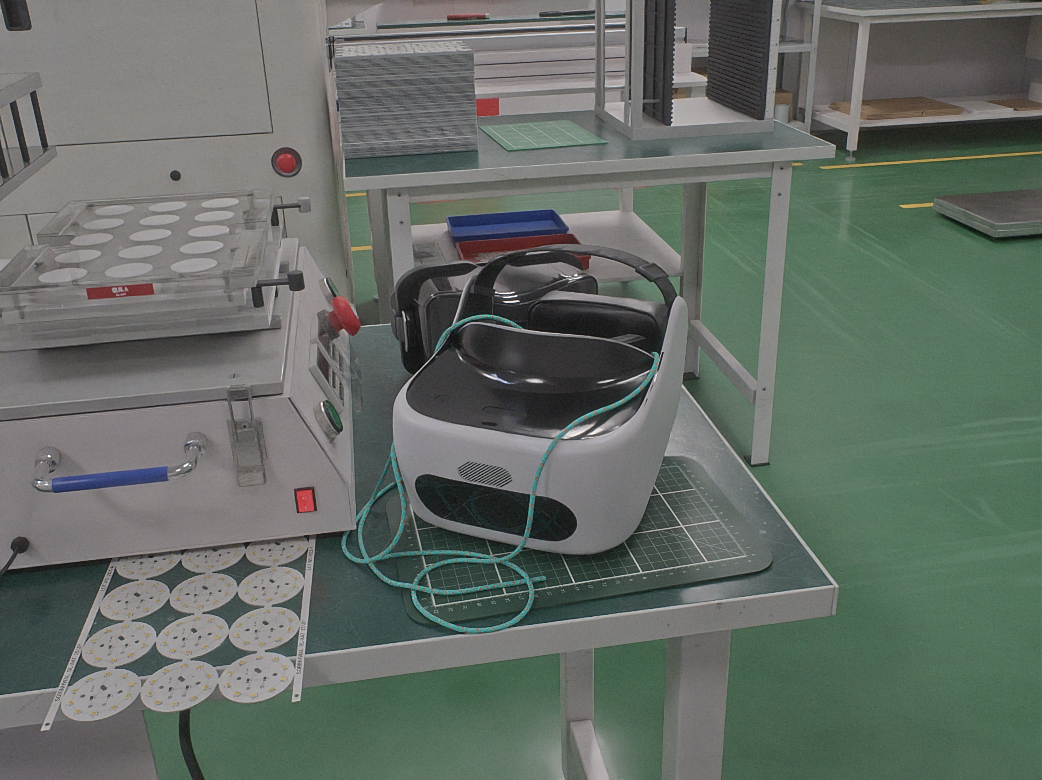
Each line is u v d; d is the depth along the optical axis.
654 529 0.773
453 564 0.738
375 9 5.333
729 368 2.479
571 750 1.407
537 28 2.993
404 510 0.741
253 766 1.566
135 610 0.701
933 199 4.549
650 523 0.781
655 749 1.573
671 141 2.150
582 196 4.792
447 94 2.063
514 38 2.771
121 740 0.719
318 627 0.680
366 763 1.564
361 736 1.617
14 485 0.713
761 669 1.733
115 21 1.934
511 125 2.367
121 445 0.714
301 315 0.883
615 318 0.879
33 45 1.927
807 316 3.261
